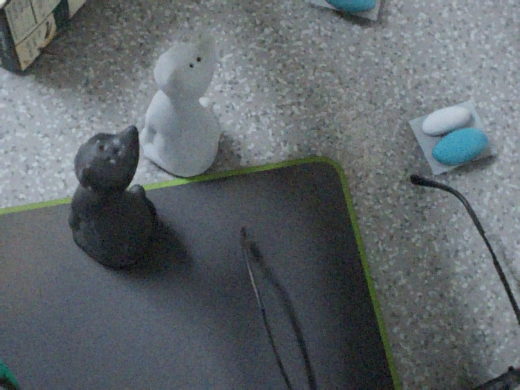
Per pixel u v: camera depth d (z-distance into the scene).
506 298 0.601
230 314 0.576
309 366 0.570
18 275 0.571
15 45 0.586
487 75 0.655
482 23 0.669
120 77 0.627
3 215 0.583
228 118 0.624
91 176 0.477
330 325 0.580
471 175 0.628
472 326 0.592
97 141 0.493
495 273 0.606
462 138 0.616
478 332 0.591
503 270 0.607
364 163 0.623
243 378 0.563
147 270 0.580
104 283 0.575
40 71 0.623
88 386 0.553
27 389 0.549
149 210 0.573
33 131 0.608
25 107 0.613
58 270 0.575
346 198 0.609
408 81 0.647
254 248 0.591
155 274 0.580
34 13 0.576
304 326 0.578
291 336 0.575
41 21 0.591
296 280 0.587
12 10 0.551
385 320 0.588
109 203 0.522
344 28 0.656
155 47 0.637
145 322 0.569
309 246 0.595
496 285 0.603
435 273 0.602
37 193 0.594
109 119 0.616
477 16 0.670
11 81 0.618
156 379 0.558
